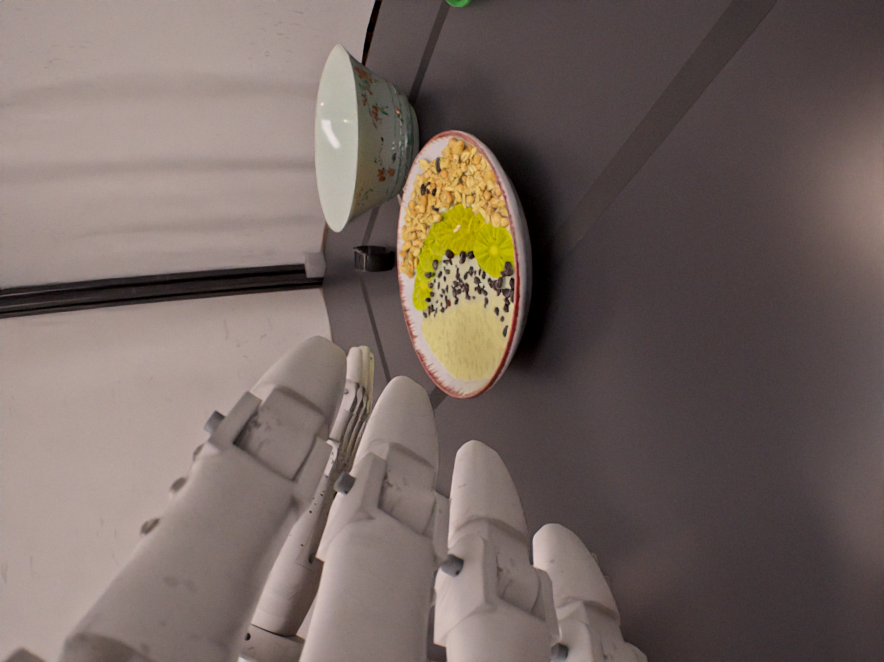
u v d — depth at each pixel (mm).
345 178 608
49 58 501
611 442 308
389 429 82
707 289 234
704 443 243
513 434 414
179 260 916
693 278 241
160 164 705
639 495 288
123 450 776
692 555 254
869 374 166
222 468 52
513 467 420
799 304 191
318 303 1044
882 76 146
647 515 283
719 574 237
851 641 171
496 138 389
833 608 180
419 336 485
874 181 156
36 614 611
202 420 853
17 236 715
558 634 65
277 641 222
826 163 172
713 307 232
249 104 690
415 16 499
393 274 639
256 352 956
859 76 153
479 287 378
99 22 499
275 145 750
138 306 919
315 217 939
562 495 360
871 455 167
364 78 457
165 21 534
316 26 616
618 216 282
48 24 472
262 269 986
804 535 194
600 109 283
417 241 463
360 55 671
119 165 677
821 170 175
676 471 261
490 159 325
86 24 494
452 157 379
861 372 169
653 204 258
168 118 654
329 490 255
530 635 61
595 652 66
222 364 926
